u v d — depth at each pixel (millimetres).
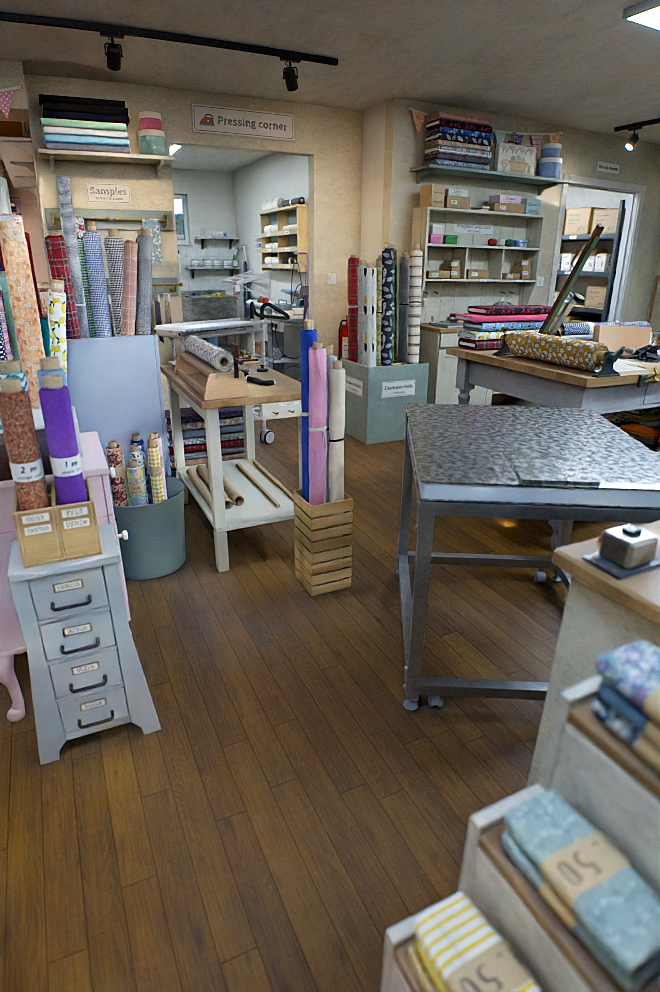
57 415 1304
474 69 3449
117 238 2574
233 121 4105
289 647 2098
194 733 1703
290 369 6834
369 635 2170
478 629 2209
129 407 2739
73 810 1445
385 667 1998
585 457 1685
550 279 5294
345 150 4539
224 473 3177
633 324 3635
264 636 2158
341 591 2460
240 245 7803
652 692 546
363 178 4661
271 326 5850
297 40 3031
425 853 1352
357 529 3033
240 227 7685
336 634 2174
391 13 2674
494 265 4767
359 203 4746
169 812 1449
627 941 493
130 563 2488
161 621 2239
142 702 1650
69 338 2537
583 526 3090
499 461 1640
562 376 2514
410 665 1725
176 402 3091
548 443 1813
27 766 1571
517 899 603
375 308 4168
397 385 4373
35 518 1348
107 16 2686
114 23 2772
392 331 4461
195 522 3095
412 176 4367
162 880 1280
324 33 2932
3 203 2437
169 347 4500
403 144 4246
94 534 1425
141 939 1158
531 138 4691
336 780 1551
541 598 2417
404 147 4257
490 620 2266
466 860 689
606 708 609
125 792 1502
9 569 1374
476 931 614
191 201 7505
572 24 2724
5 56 3169
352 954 1140
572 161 4947
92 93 3685
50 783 1520
